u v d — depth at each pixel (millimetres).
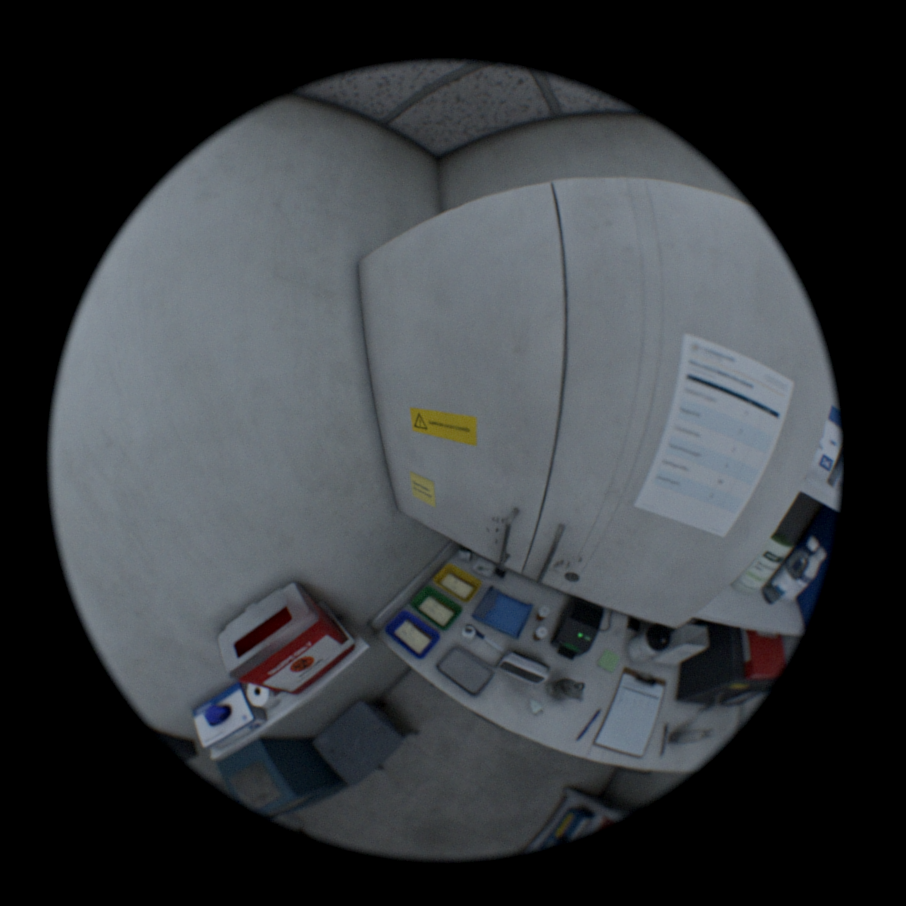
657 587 213
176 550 167
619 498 228
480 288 227
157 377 116
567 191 96
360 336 398
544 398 247
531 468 301
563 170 170
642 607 240
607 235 106
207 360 180
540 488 305
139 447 108
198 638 167
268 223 148
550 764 355
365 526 549
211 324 164
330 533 460
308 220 197
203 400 193
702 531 149
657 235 71
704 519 145
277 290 229
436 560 895
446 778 371
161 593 122
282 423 322
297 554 392
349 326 369
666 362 135
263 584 322
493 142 176
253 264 173
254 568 305
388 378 412
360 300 364
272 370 279
